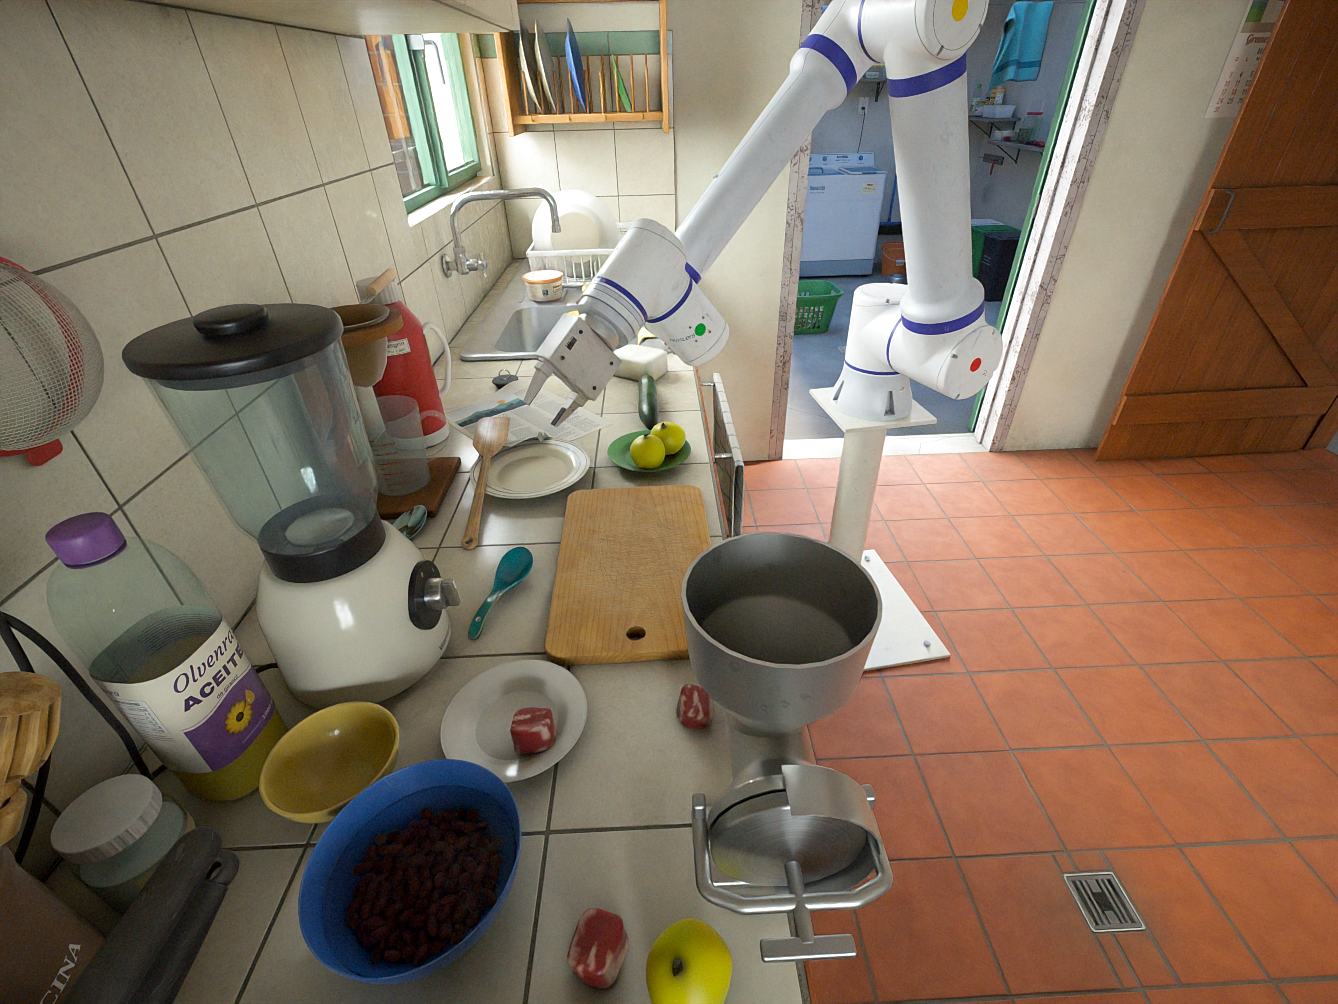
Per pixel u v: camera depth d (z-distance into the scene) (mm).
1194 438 2673
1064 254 2340
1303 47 1888
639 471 1001
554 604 724
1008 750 1569
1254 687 1713
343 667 584
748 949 445
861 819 328
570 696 615
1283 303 2336
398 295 976
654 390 1181
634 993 425
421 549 842
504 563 788
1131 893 1289
